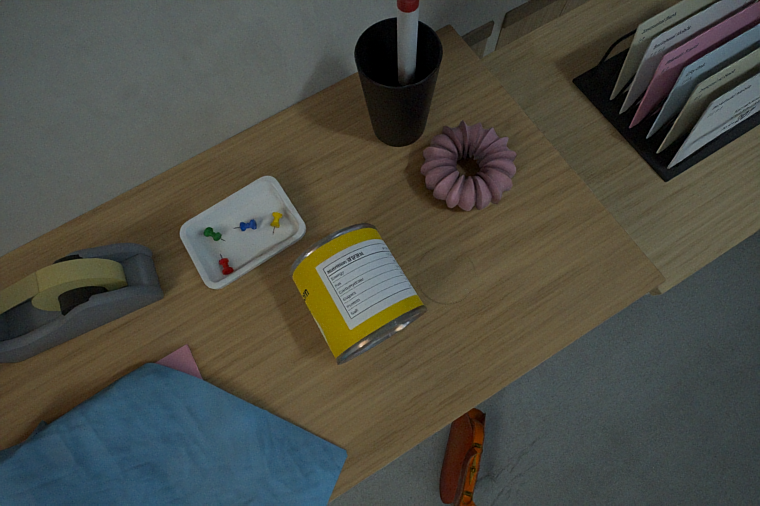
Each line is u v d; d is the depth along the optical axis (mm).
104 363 339
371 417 317
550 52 526
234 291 353
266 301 349
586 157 478
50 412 329
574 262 347
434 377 324
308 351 335
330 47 372
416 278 349
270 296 350
